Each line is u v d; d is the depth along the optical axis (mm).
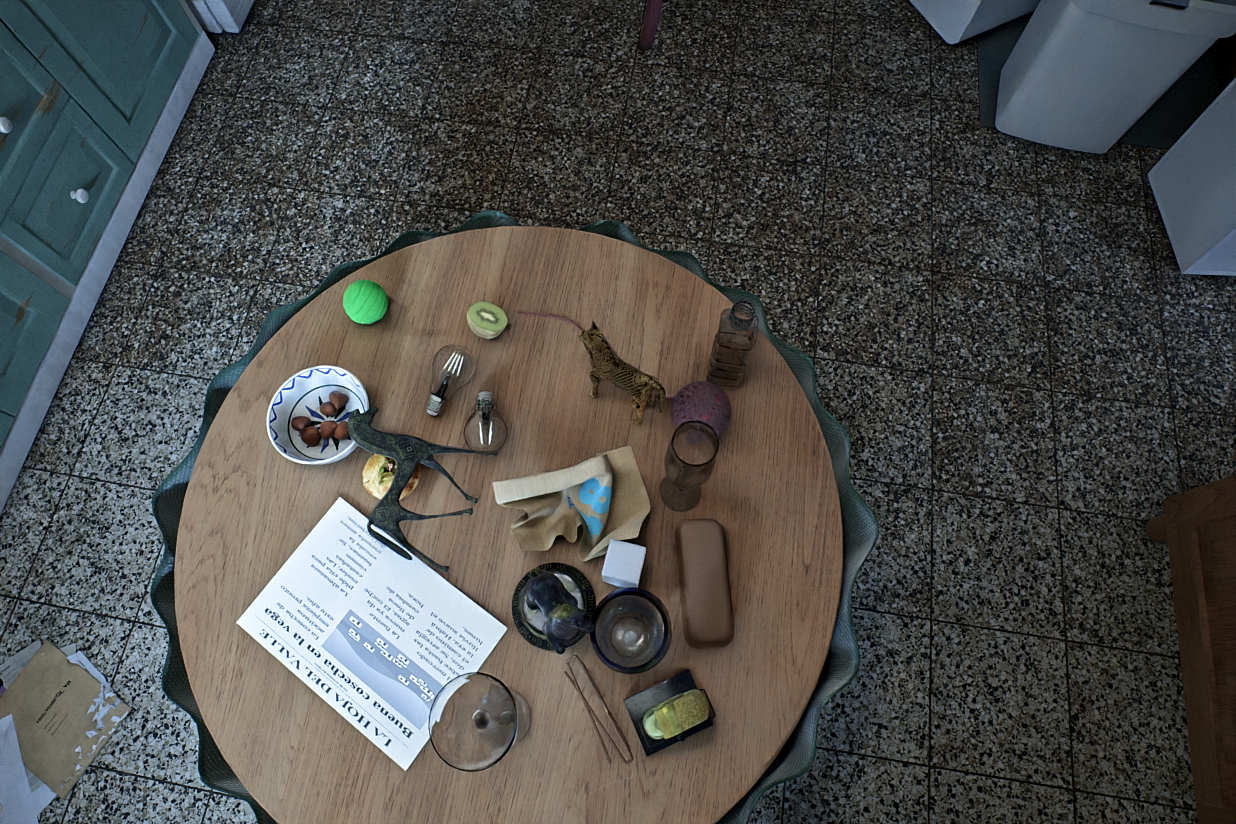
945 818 1507
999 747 1554
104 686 1620
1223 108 1819
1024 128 2102
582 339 924
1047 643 1630
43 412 1857
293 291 1992
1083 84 1907
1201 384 1851
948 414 1833
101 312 1979
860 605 1668
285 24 2358
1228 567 1423
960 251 2005
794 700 900
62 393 1892
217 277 2013
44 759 1566
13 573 1721
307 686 914
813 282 1977
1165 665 1608
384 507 941
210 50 2295
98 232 1930
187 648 932
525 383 1061
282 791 870
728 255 2011
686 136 2162
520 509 994
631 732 890
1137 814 1503
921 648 1632
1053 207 2054
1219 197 1822
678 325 1091
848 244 2019
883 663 1622
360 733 893
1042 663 1615
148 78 2036
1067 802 1514
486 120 2196
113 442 1840
